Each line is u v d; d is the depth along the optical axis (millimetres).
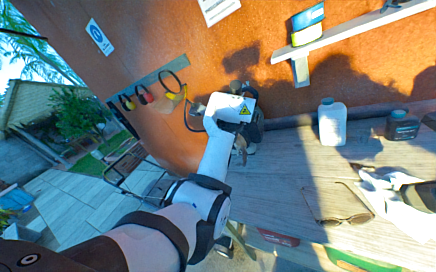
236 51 790
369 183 439
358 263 564
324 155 606
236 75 875
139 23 900
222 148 322
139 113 1543
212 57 861
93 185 3347
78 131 5055
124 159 3016
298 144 715
